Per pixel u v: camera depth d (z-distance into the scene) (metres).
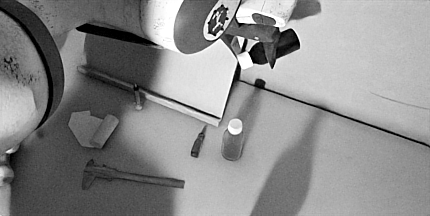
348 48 0.830
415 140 0.914
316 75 0.923
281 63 0.950
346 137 0.911
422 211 0.776
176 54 0.947
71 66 1.090
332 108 0.971
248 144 0.895
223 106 0.925
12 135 0.220
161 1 0.356
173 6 0.350
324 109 0.986
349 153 0.878
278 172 0.841
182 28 0.356
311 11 0.811
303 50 0.891
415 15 0.713
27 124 0.227
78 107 0.976
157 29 0.370
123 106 0.980
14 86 0.208
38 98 0.228
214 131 0.922
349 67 0.862
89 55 1.058
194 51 0.390
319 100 0.973
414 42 0.750
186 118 0.952
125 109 0.972
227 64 0.898
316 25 0.829
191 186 0.815
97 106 0.979
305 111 0.970
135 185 0.816
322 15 0.805
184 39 0.365
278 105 0.985
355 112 0.943
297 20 0.843
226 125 0.936
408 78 0.810
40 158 0.864
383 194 0.803
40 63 0.229
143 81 1.004
